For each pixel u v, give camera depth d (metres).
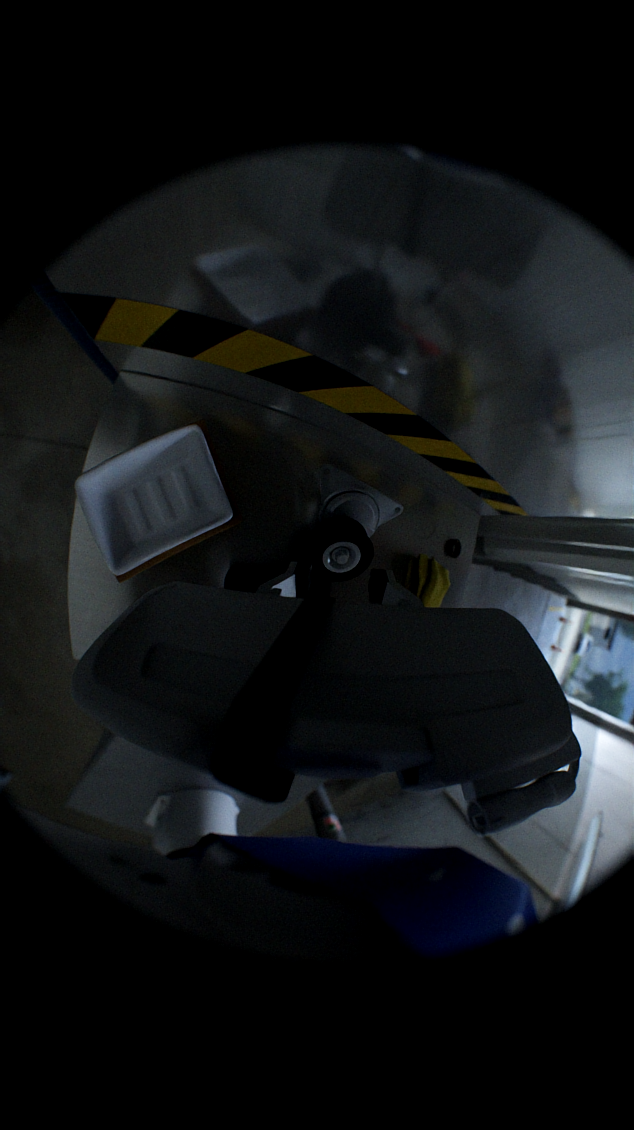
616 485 0.119
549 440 0.121
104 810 0.144
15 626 0.458
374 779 1.865
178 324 0.082
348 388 0.145
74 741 0.592
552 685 0.055
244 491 0.195
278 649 0.059
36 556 0.526
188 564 0.180
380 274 0.054
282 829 1.405
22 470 0.431
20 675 0.452
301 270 0.055
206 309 0.075
